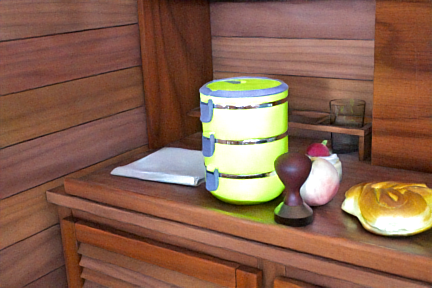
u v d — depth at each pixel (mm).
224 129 904
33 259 1068
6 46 965
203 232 866
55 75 1058
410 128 1053
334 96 1270
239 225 825
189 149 1278
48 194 1063
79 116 1118
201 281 911
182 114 1356
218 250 889
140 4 1202
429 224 808
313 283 803
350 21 1206
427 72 1010
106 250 1028
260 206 943
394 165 1089
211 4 1391
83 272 1076
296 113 1316
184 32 1324
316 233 764
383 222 803
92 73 1132
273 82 948
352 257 733
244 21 1351
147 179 1089
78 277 1080
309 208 874
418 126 1044
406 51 1022
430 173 1055
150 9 1220
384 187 878
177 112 1339
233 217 831
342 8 1208
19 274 1045
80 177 1128
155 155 1231
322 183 900
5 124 983
